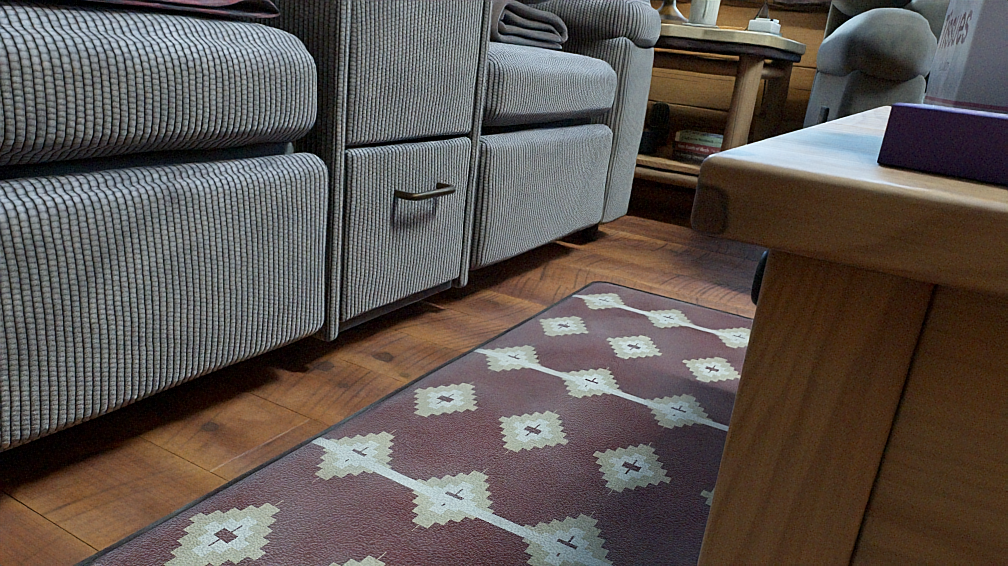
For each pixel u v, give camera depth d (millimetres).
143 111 720
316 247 988
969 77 319
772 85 2533
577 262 1846
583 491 880
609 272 1793
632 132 1951
